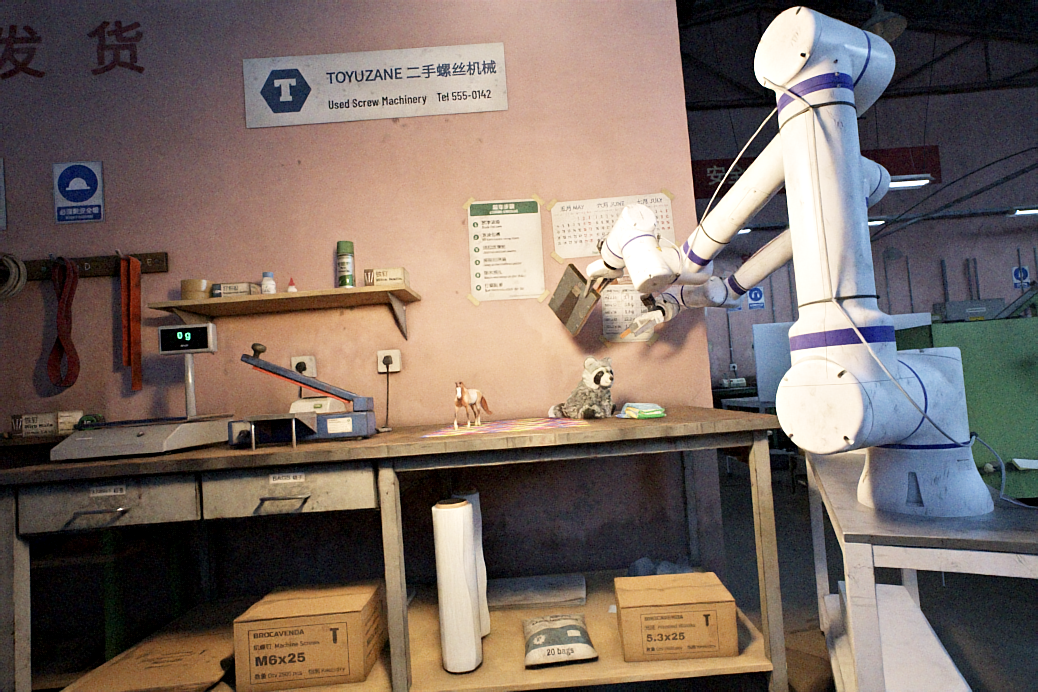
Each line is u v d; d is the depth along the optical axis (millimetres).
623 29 2114
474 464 1276
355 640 1311
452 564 1315
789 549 2662
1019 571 693
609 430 1244
